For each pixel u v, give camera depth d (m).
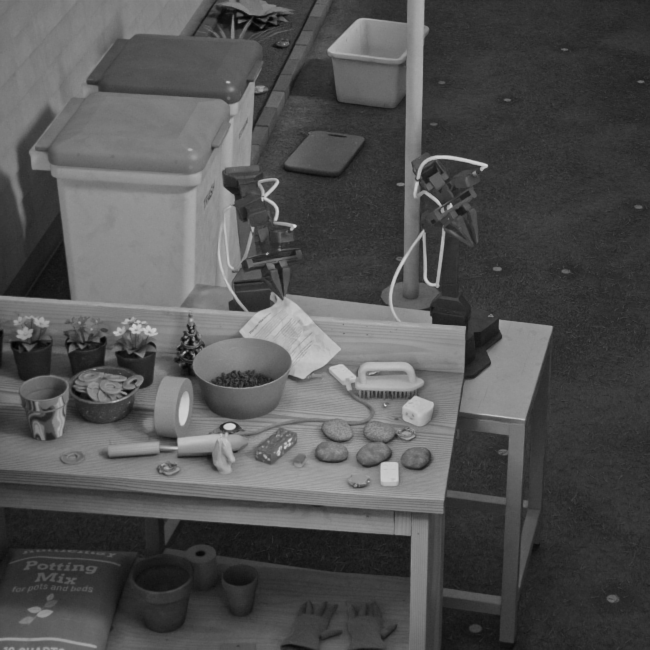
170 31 8.119
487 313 4.567
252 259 4.154
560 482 5.218
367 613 4.265
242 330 4.148
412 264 6.156
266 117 7.534
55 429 3.838
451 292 4.346
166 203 5.231
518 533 4.356
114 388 3.925
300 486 3.722
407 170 6.002
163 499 3.788
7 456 3.785
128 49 5.908
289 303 4.154
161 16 7.931
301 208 6.870
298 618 4.238
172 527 4.713
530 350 4.509
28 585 4.239
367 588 4.378
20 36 5.951
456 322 4.380
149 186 5.208
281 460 3.808
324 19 8.890
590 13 9.136
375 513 3.764
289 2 9.019
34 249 6.229
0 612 4.157
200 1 8.690
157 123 5.315
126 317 4.169
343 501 3.714
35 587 4.225
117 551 4.466
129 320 4.031
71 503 3.811
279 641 4.183
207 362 4.039
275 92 7.802
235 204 4.263
